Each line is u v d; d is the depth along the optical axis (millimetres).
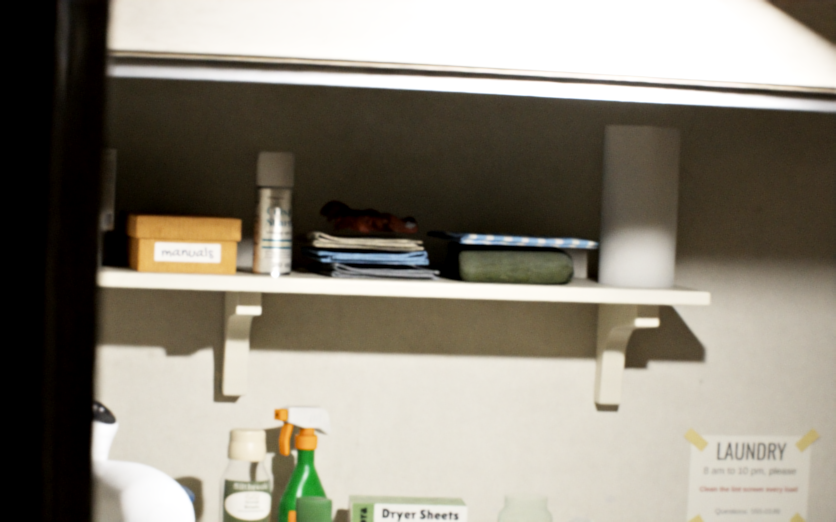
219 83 3130
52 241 669
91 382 729
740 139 3263
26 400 669
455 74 2240
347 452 3191
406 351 3197
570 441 3246
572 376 3240
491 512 3232
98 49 723
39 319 668
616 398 3211
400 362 3196
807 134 3281
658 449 3269
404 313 3193
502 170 3205
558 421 3241
